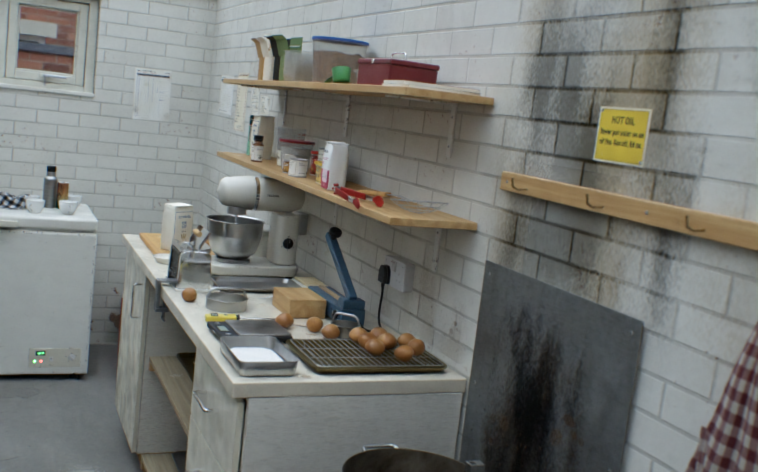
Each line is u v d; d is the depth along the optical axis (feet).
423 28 8.569
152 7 16.464
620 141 5.767
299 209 11.734
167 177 17.104
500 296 6.949
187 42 16.816
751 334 4.417
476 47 7.595
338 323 8.482
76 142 16.353
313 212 11.218
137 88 16.604
